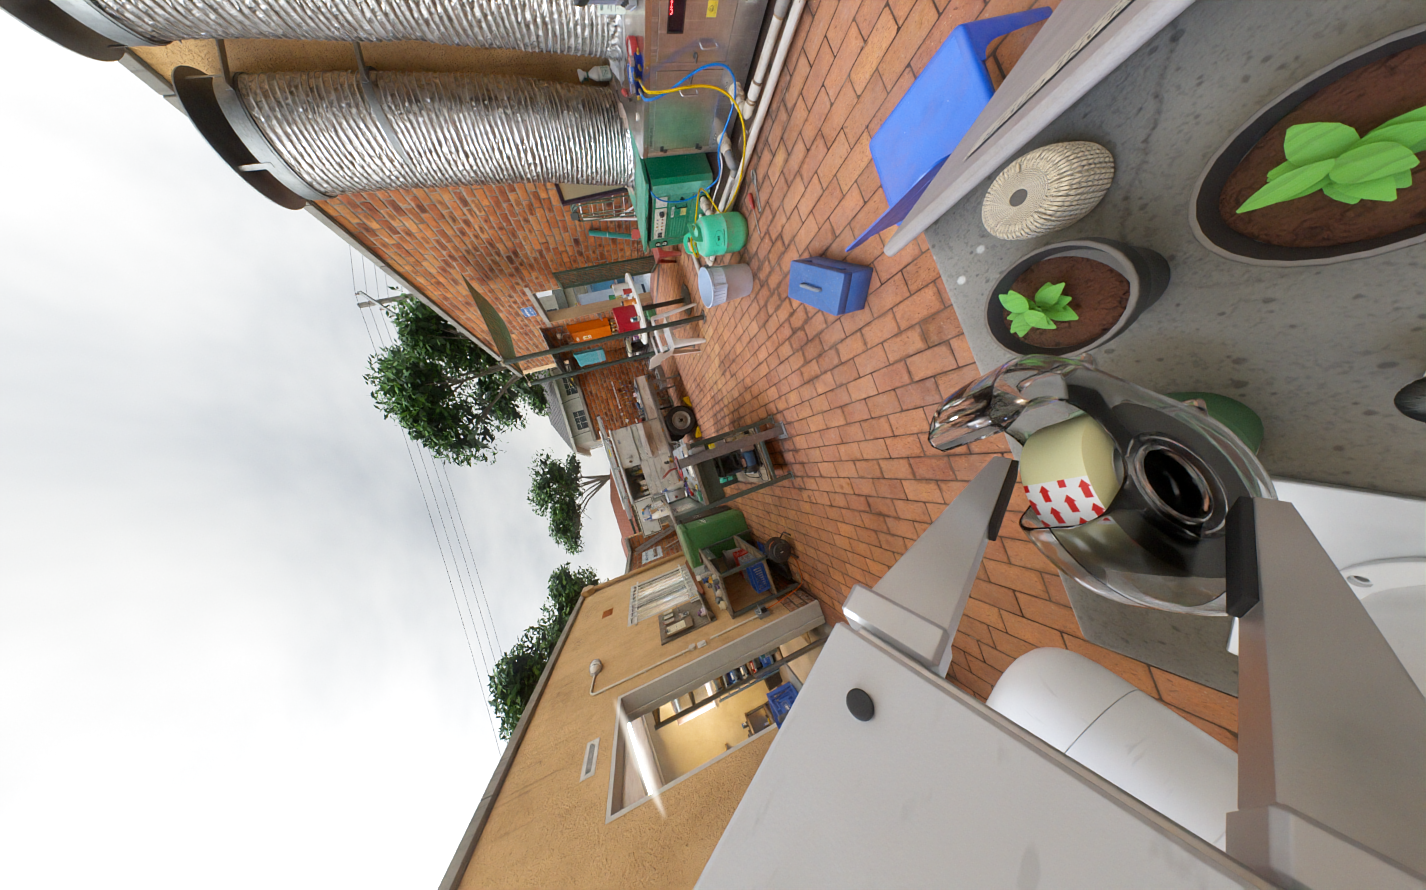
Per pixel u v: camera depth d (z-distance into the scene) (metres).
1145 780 0.145
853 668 0.079
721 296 2.396
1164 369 0.280
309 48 1.918
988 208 0.308
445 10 1.478
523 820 1.846
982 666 1.498
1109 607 0.368
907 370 1.407
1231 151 0.180
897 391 1.490
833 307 1.488
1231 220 0.191
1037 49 0.456
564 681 3.141
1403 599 0.191
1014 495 1.144
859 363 1.662
